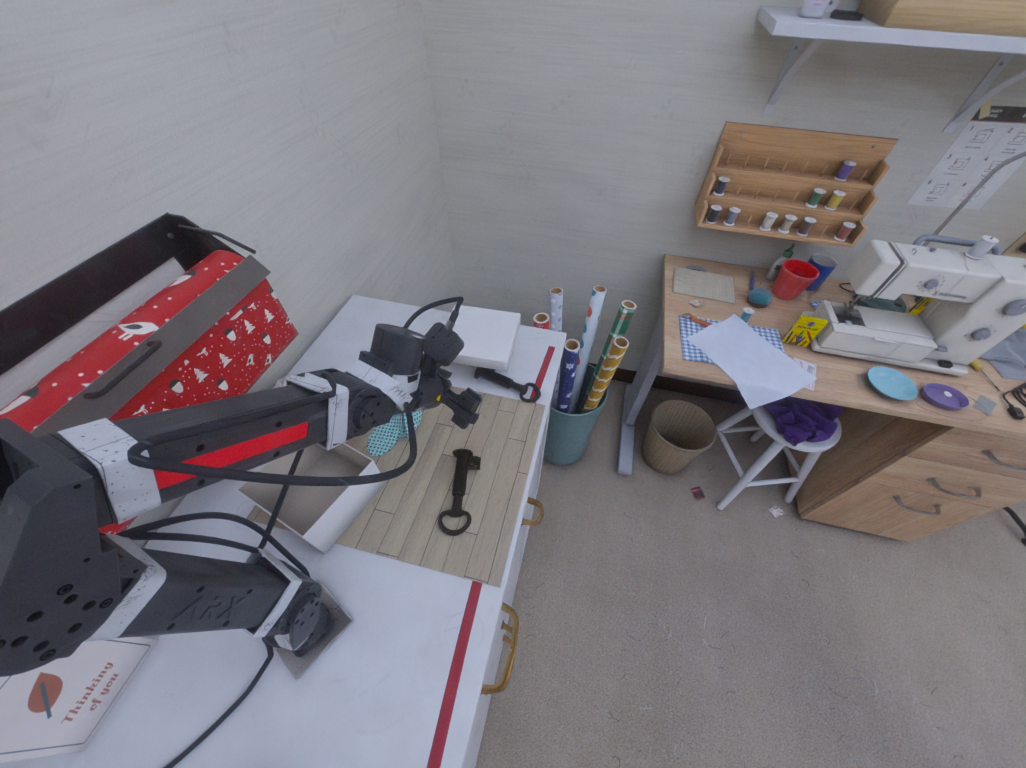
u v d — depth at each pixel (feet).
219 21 1.868
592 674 4.068
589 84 3.643
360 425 1.339
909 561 4.872
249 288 1.803
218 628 1.144
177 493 0.874
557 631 4.303
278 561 1.446
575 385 5.033
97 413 1.328
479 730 2.904
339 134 2.812
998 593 4.663
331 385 1.230
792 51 3.160
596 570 4.713
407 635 1.742
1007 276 2.875
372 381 1.434
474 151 4.346
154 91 1.670
